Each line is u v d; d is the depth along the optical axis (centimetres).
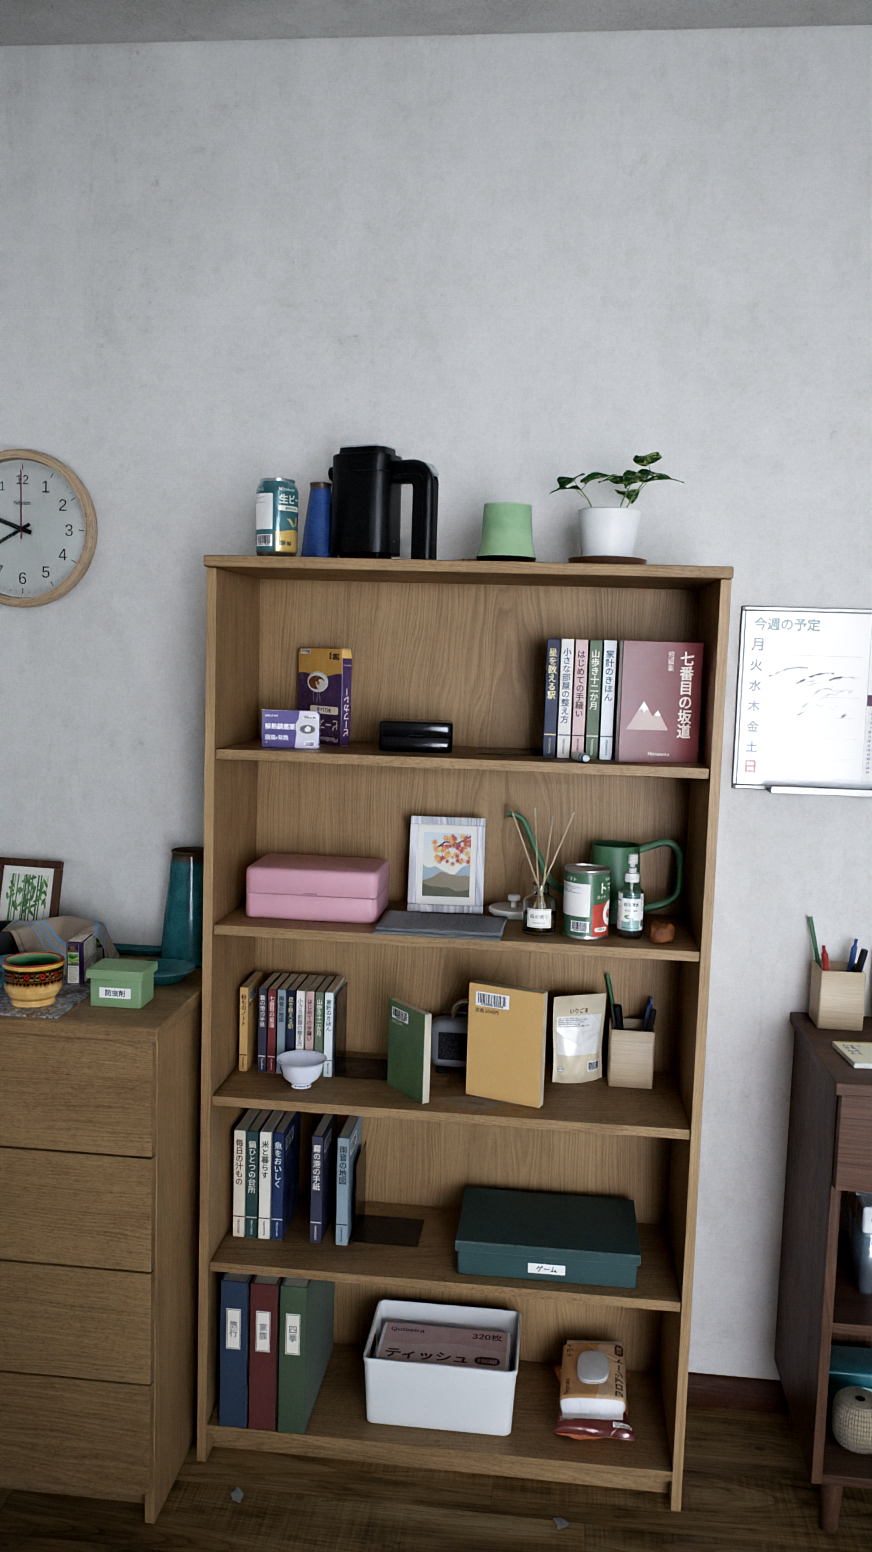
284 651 212.0
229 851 198.4
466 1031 205.5
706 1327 217.6
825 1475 183.6
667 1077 208.8
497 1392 196.7
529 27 197.7
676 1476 190.6
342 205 205.5
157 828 219.9
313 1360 202.5
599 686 189.4
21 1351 182.4
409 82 202.3
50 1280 180.7
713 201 198.9
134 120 208.0
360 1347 222.2
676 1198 201.1
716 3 188.8
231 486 212.3
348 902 194.2
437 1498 192.4
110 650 217.6
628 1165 214.1
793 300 199.0
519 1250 193.0
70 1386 182.1
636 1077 202.7
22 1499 189.3
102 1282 179.8
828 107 195.5
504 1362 202.0
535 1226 199.6
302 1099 193.3
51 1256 180.3
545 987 212.6
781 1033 210.9
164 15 197.4
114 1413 181.7
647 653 184.9
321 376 208.7
